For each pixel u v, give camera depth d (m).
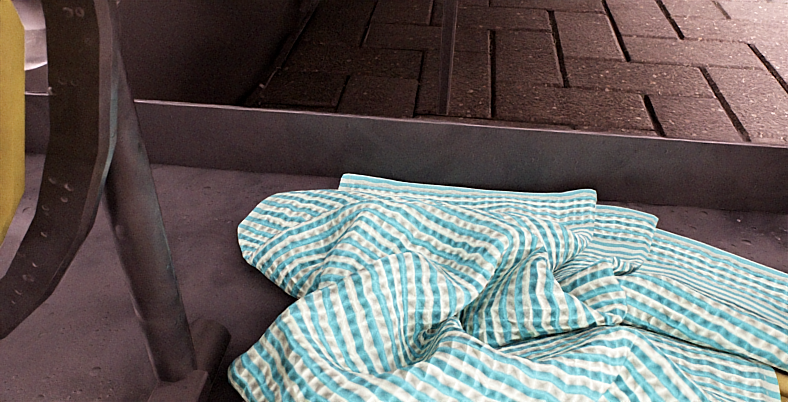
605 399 0.273
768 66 0.958
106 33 0.153
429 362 0.249
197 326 0.307
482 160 0.422
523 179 0.427
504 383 0.246
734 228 0.405
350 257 0.314
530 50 0.993
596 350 0.265
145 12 0.541
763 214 0.417
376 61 0.959
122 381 0.307
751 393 0.288
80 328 0.334
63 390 0.303
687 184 0.413
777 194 0.409
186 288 0.358
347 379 0.245
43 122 0.449
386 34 1.041
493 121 0.816
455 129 0.411
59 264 0.201
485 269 0.302
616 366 0.265
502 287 0.306
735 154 0.396
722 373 0.295
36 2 0.607
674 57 0.976
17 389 0.303
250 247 0.378
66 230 0.191
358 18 1.098
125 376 0.310
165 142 0.446
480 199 0.420
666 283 0.320
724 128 0.806
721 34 1.051
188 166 0.456
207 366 0.293
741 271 0.369
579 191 0.414
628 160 0.408
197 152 0.448
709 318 0.308
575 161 0.414
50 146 0.173
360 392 0.240
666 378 0.268
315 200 0.395
